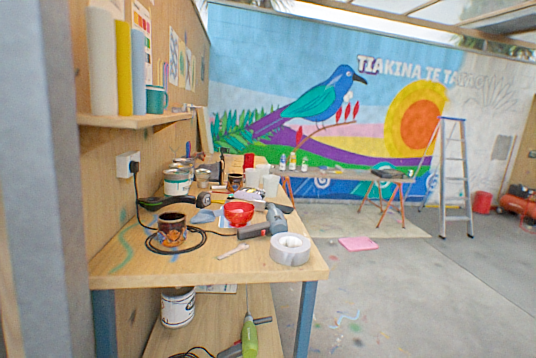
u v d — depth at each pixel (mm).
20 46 388
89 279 637
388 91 3913
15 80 396
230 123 3553
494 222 4065
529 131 4513
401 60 3841
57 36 426
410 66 3892
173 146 1625
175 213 849
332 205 4050
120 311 946
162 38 1267
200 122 2546
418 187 4426
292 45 3483
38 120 414
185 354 1179
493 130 4468
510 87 4337
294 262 772
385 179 3266
